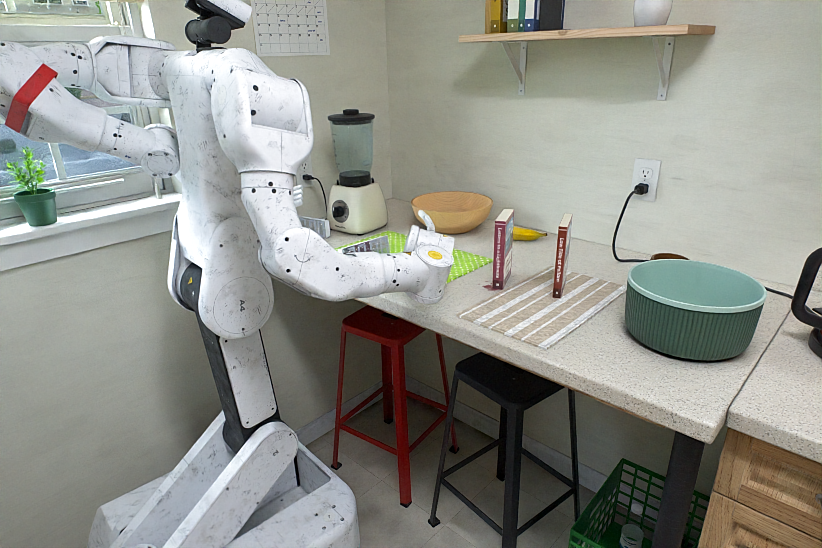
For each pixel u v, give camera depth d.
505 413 1.835
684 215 1.437
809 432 0.813
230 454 1.420
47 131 1.032
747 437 0.895
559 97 1.579
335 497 1.418
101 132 1.070
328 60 1.810
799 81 1.188
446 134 1.908
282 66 1.691
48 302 1.377
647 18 1.243
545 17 1.406
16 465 1.418
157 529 1.333
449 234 1.731
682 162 1.402
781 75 1.206
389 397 2.244
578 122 1.562
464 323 1.163
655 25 1.246
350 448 2.152
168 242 1.566
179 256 1.233
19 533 1.467
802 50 1.169
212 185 1.074
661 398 0.900
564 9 1.493
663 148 1.424
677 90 1.360
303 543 1.287
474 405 2.229
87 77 1.091
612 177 1.541
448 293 1.309
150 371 1.625
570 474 1.966
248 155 0.857
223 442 1.395
